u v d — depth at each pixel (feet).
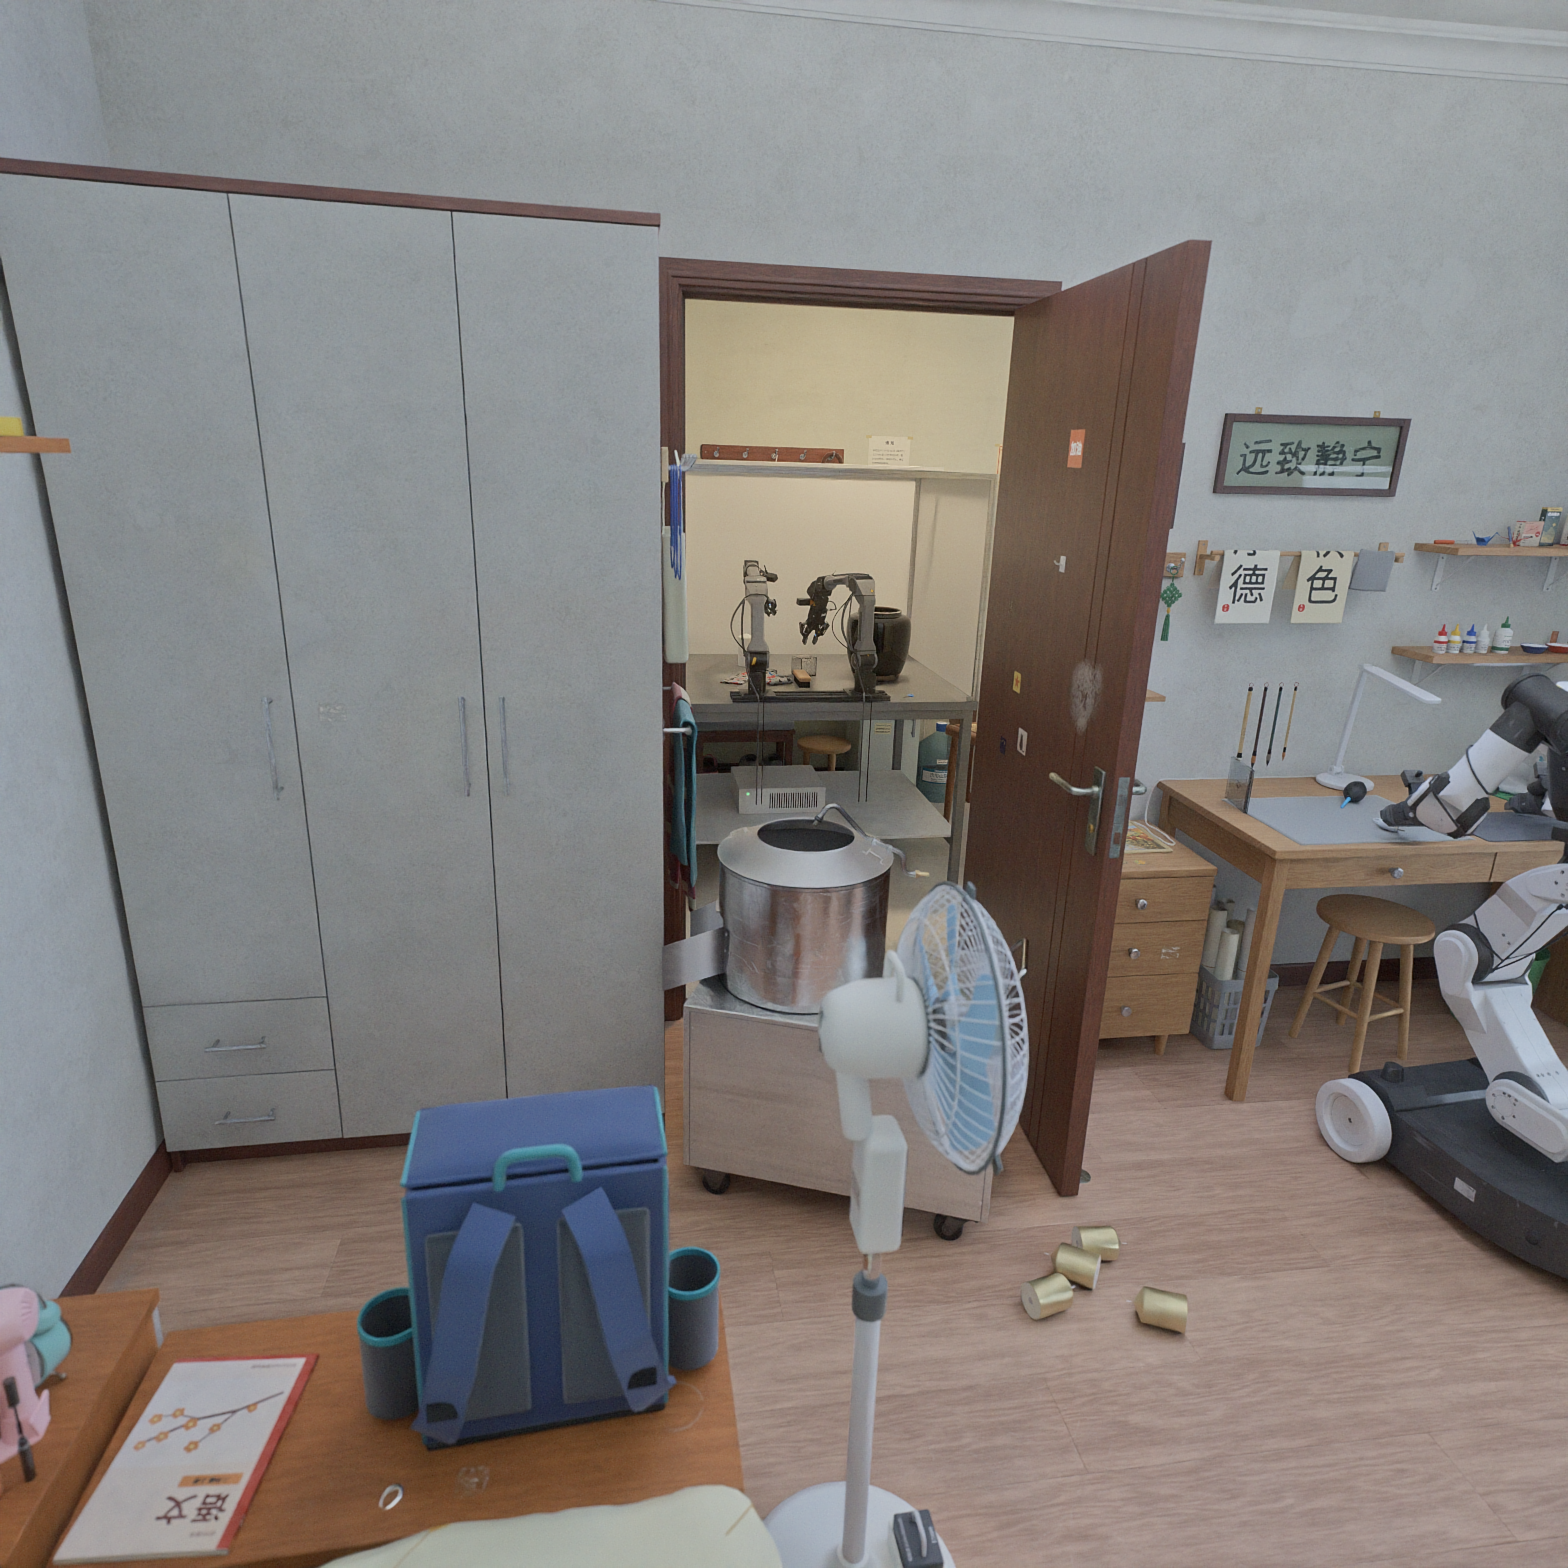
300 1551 3.895
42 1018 6.377
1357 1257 7.536
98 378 6.280
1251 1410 6.290
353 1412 4.438
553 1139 4.135
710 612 15.265
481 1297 3.808
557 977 7.961
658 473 6.954
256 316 6.311
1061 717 7.856
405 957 7.711
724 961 7.602
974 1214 7.334
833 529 15.189
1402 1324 6.969
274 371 6.413
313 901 7.468
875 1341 4.668
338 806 7.288
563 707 7.331
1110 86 8.434
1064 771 7.807
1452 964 8.187
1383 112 8.843
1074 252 8.772
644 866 7.799
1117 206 8.718
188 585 6.702
